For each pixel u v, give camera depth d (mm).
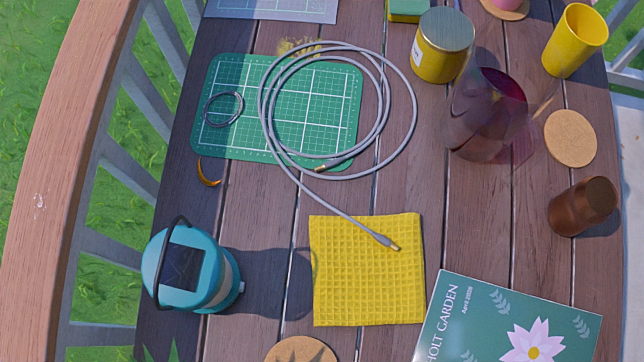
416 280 629
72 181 499
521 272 639
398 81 726
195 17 955
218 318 629
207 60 743
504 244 651
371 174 684
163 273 502
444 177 682
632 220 1380
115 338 688
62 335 520
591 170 681
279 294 637
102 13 566
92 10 568
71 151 509
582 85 725
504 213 664
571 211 599
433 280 639
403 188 677
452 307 621
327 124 704
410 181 680
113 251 674
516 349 601
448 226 660
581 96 719
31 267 470
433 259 648
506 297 622
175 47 836
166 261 506
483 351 602
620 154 1449
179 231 519
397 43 746
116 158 659
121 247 702
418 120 707
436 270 643
